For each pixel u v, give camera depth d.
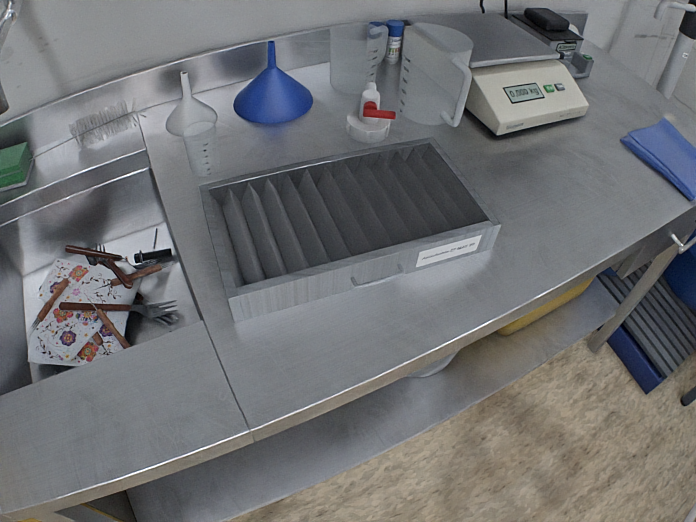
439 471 1.312
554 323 1.386
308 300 0.571
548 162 0.781
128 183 0.769
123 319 0.707
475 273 0.618
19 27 0.564
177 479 1.035
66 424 0.448
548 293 0.613
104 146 0.740
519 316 0.619
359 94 0.862
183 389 0.493
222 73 0.840
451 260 0.626
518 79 0.822
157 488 1.013
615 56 1.386
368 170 0.662
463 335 0.560
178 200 0.666
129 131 0.767
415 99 0.859
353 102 0.843
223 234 0.586
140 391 0.485
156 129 0.771
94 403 0.469
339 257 0.584
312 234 0.587
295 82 0.810
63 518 0.516
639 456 1.333
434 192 0.663
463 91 0.708
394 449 1.350
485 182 0.731
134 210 0.818
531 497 1.261
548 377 1.519
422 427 1.170
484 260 0.633
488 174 0.744
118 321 0.705
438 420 1.184
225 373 0.511
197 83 0.829
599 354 1.582
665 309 1.577
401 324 0.564
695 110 1.608
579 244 0.665
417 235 0.618
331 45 0.799
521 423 1.414
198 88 0.838
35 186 0.674
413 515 1.226
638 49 1.414
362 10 0.887
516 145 0.801
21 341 0.663
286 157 0.735
